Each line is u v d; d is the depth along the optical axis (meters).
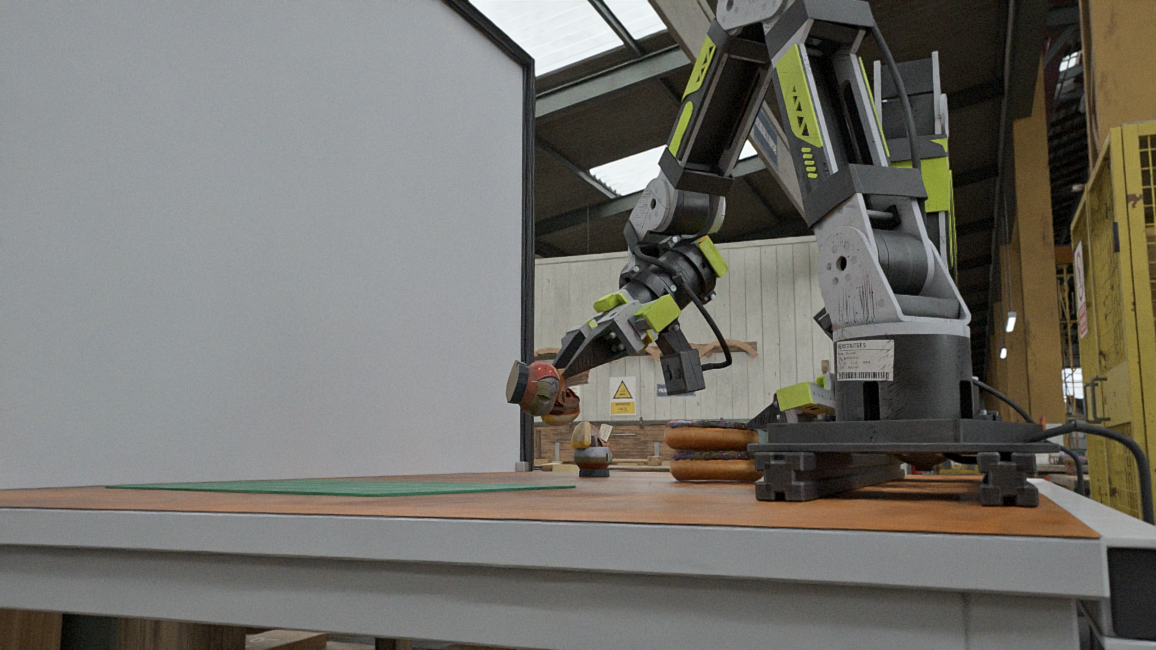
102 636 1.328
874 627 0.381
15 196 0.883
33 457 0.886
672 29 3.616
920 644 0.373
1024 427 0.678
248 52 1.176
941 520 0.430
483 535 0.441
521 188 1.863
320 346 1.272
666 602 0.414
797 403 0.928
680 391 0.974
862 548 0.376
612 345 0.919
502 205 1.784
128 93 1.007
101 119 0.974
